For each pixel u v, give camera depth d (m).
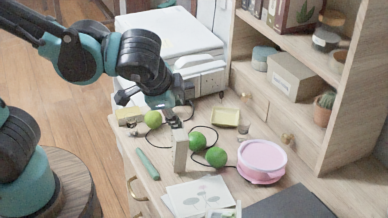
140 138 1.161
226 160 1.045
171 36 1.584
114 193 1.957
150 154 1.109
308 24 1.099
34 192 0.864
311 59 0.972
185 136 0.952
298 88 1.112
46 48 0.645
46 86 2.695
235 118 1.235
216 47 1.547
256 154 1.048
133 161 1.085
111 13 3.495
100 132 2.324
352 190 1.013
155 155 1.106
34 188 0.860
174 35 1.591
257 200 0.985
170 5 3.747
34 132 0.859
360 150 1.077
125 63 0.642
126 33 0.668
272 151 1.064
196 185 1.008
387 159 1.083
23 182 0.841
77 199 0.982
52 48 0.644
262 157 1.039
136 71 0.653
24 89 2.662
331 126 0.945
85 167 1.072
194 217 0.928
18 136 0.809
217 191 0.993
